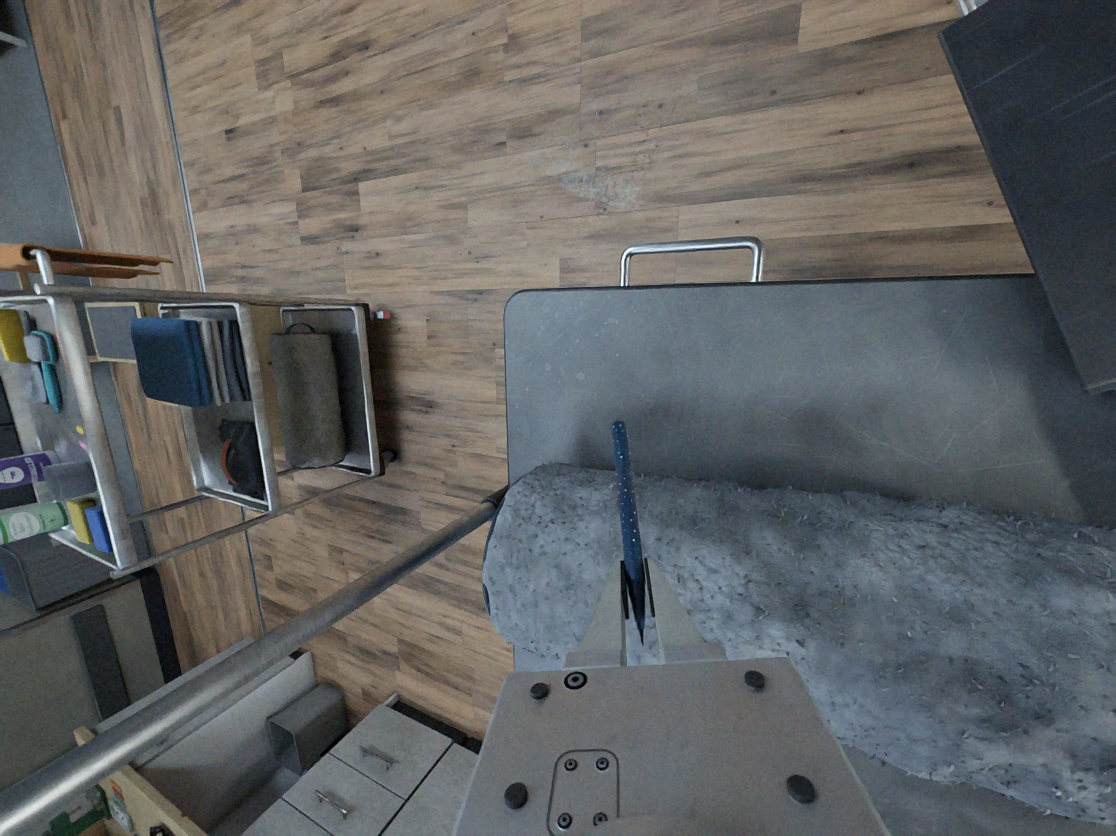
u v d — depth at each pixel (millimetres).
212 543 2637
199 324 1170
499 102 1301
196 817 1970
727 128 1067
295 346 1467
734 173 1080
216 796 2037
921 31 888
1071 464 362
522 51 1242
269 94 1691
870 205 980
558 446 571
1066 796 253
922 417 399
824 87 972
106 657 2858
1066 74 303
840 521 333
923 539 305
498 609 411
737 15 1013
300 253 1798
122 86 2088
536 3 1199
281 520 2263
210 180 1950
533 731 134
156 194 2149
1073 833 414
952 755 268
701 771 114
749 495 374
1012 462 378
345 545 2072
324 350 1529
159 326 1168
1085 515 365
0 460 1044
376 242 1613
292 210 1767
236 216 1923
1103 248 312
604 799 111
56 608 2677
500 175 1348
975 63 321
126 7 1955
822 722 123
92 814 1857
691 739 123
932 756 281
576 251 1293
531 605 392
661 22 1081
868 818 98
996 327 365
